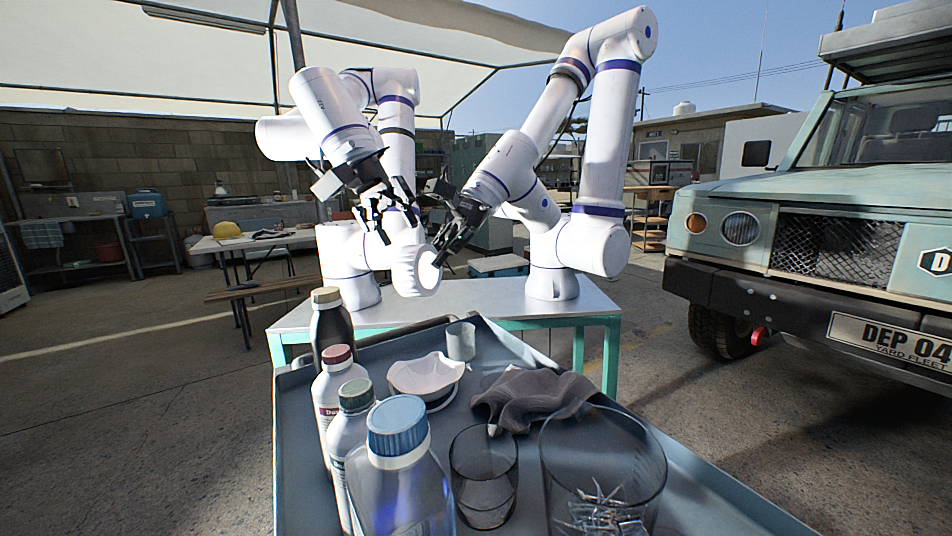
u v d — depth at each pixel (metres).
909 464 1.400
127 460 1.530
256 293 2.442
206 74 4.146
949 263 1.039
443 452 0.488
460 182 5.456
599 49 0.951
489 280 1.355
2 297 3.212
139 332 2.834
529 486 0.432
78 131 4.264
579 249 0.979
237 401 1.916
